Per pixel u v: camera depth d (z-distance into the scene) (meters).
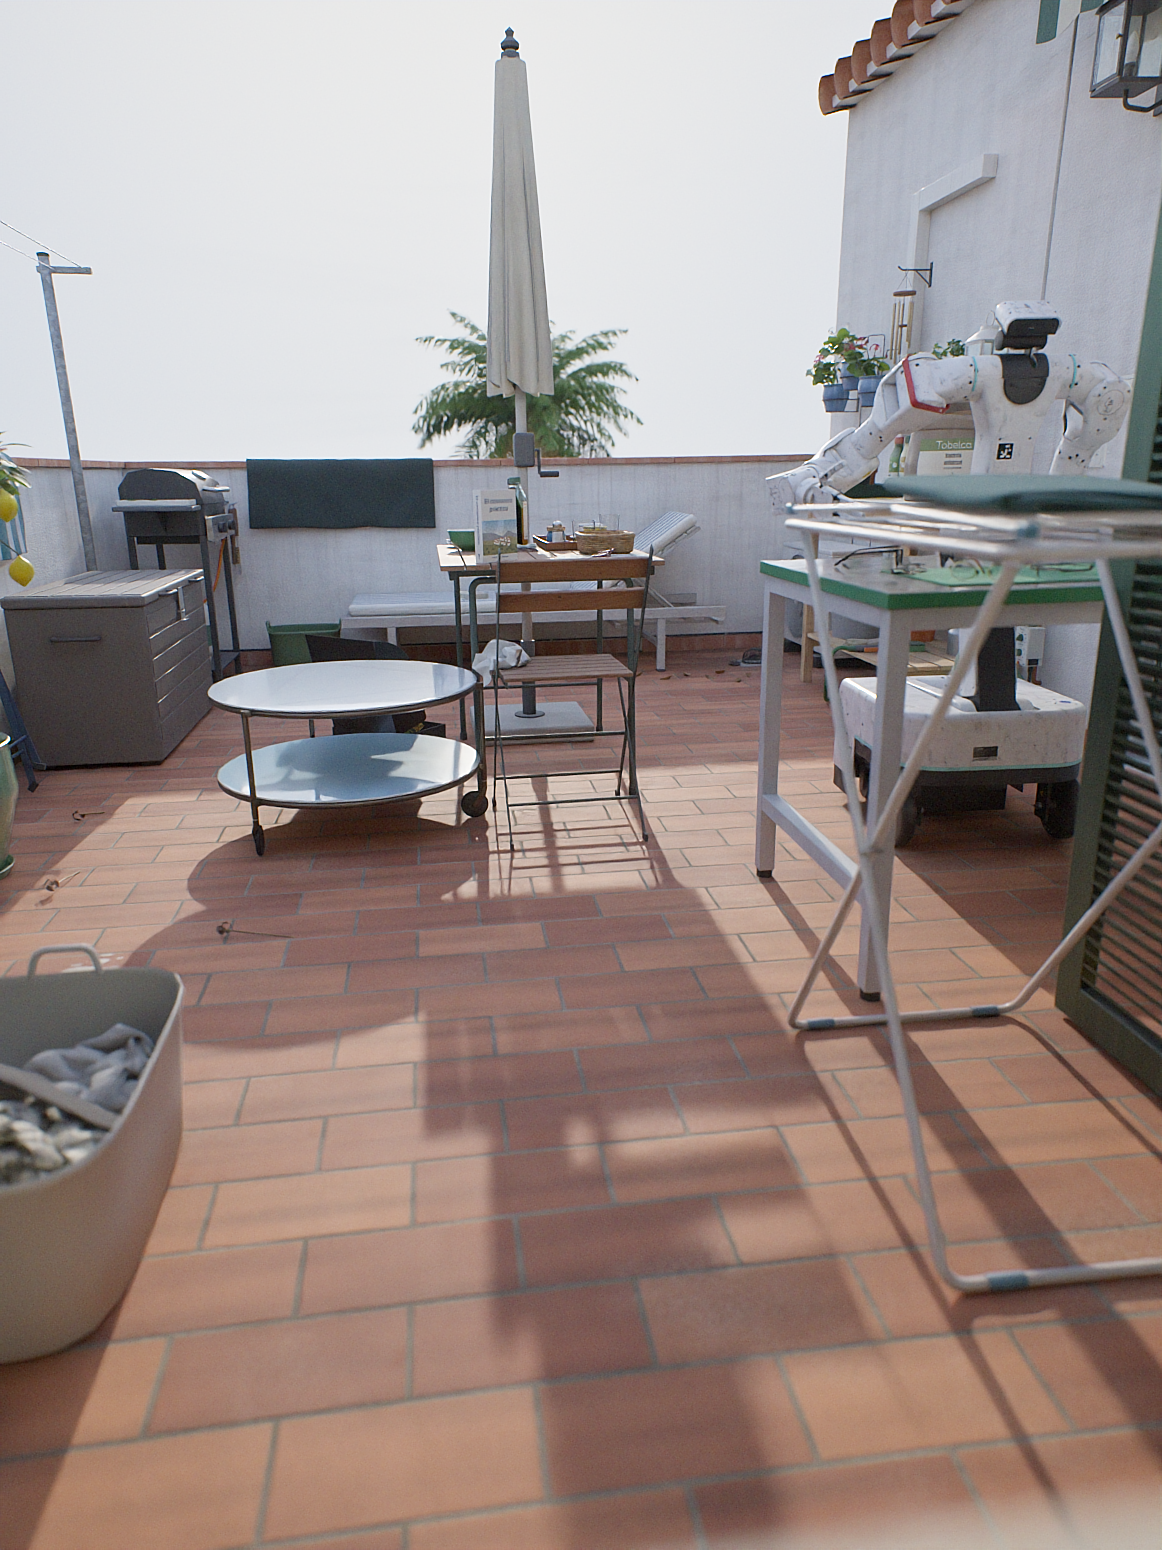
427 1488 1.091
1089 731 1.845
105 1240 1.277
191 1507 1.080
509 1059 1.861
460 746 3.298
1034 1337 1.267
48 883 2.706
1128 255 3.479
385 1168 1.578
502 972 2.183
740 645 6.077
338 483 5.515
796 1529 1.046
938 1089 1.757
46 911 2.533
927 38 4.667
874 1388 1.199
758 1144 1.620
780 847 2.876
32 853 2.923
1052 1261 1.384
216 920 2.463
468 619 5.196
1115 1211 1.474
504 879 2.679
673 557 5.897
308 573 5.655
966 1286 1.324
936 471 3.950
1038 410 2.605
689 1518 1.057
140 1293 1.353
